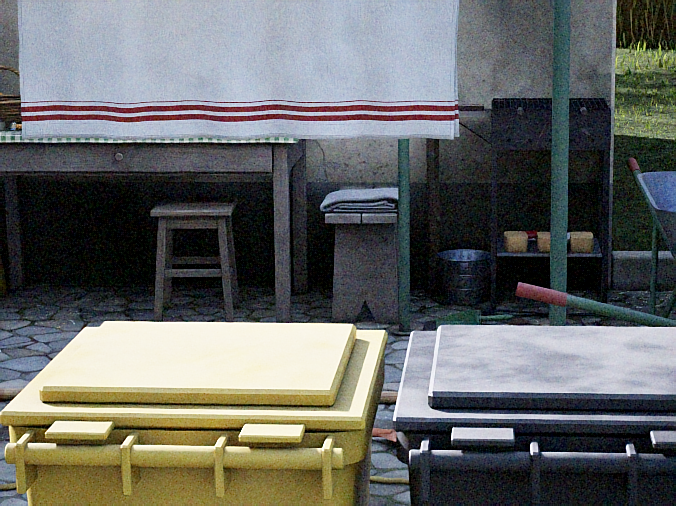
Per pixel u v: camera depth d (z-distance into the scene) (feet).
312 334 8.310
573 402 7.229
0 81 23.491
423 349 8.299
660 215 18.117
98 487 7.405
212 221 21.367
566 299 14.663
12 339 20.912
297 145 22.296
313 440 7.223
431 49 16.459
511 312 21.991
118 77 16.692
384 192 21.055
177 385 7.430
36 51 16.799
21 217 23.602
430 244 22.999
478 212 23.243
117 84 16.711
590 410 7.239
